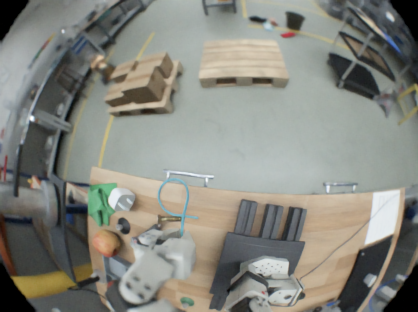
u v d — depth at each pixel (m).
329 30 1.257
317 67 1.145
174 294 0.243
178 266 0.113
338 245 0.199
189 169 1.153
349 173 0.860
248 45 1.201
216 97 1.264
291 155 1.020
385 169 0.721
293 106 1.105
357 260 0.155
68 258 0.222
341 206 0.224
